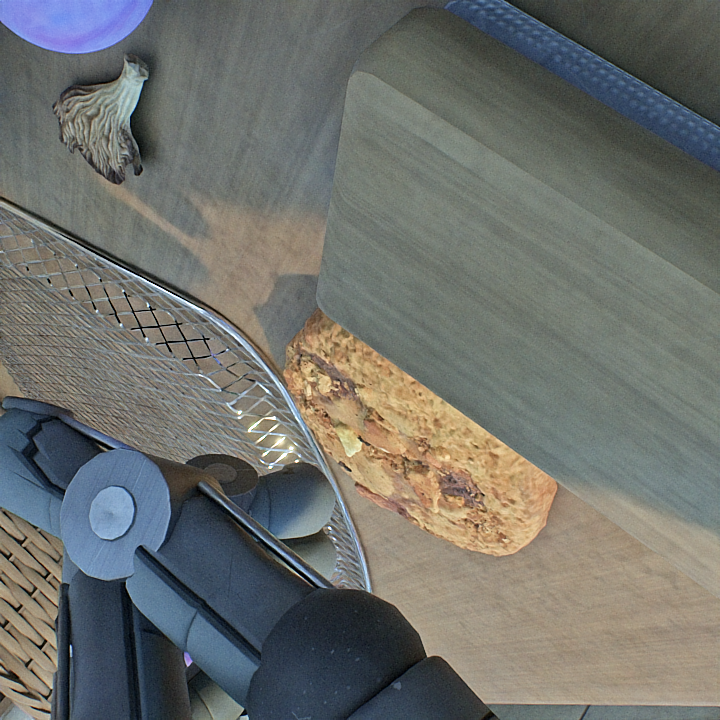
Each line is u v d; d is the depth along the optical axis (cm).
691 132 12.4
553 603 27.1
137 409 41.1
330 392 23.9
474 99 11.9
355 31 16.0
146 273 29.5
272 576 12.7
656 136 12.1
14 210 32.7
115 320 34.6
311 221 21.1
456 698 11.4
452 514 23.7
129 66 20.3
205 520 13.2
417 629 37.2
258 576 12.7
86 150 23.9
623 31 12.7
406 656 11.8
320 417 25.0
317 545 20.8
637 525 15.3
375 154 12.9
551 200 11.5
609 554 23.0
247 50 18.3
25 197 31.7
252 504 18.6
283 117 19.1
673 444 13.2
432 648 37.7
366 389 22.2
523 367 14.2
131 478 13.3
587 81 12.7
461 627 33.7
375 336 16.5
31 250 35.2
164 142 23.0
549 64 12.8
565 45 13.0
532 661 31.5
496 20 13.1
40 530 57.9
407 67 12.0
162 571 12.7
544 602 27.5
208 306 28.2
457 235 13.0
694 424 12.6
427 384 16.5
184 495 13.4
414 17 12.6
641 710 172.8
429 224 13.2
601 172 11.5
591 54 13.0
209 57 19.3
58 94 24.8
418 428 21.9
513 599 28.8
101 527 13.2
